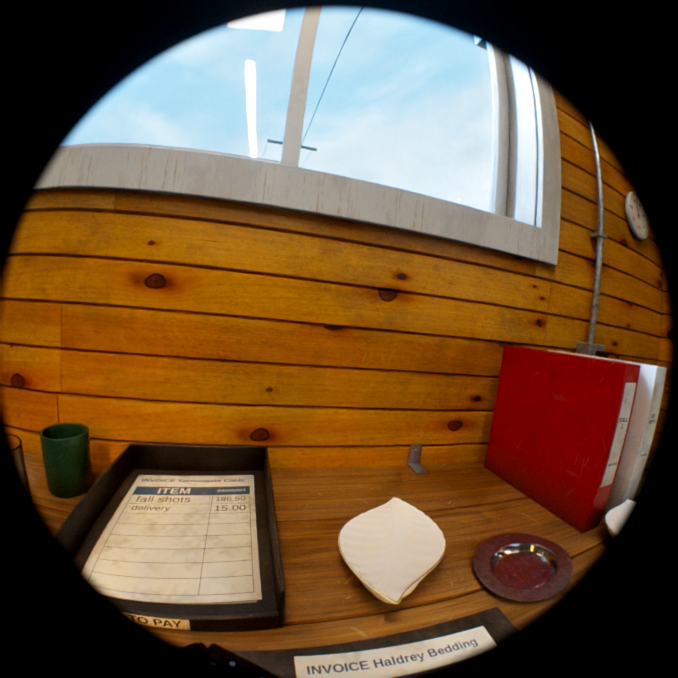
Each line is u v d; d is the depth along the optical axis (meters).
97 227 0.480
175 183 0.486
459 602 0.305
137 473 0.495
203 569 0.316
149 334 0.522
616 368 0.410
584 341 0.765
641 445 0.440
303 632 0.260
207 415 0.561
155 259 0.510
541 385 0.550
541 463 0.530
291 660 0.225
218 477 0.522
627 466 0.458
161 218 0.504
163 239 0.509
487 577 0.331
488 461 0.668
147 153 0.469
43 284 0.466
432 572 0.354
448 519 0.472
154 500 0.428
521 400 0.595
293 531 0.416
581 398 0.466
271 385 0.582
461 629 0.266
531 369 0.577
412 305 0.632
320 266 0.579
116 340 0.509
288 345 0.581
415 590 0.324
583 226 0.727
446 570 0.358
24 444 0.481
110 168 0.457
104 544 0.317
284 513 0.455
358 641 0.253
